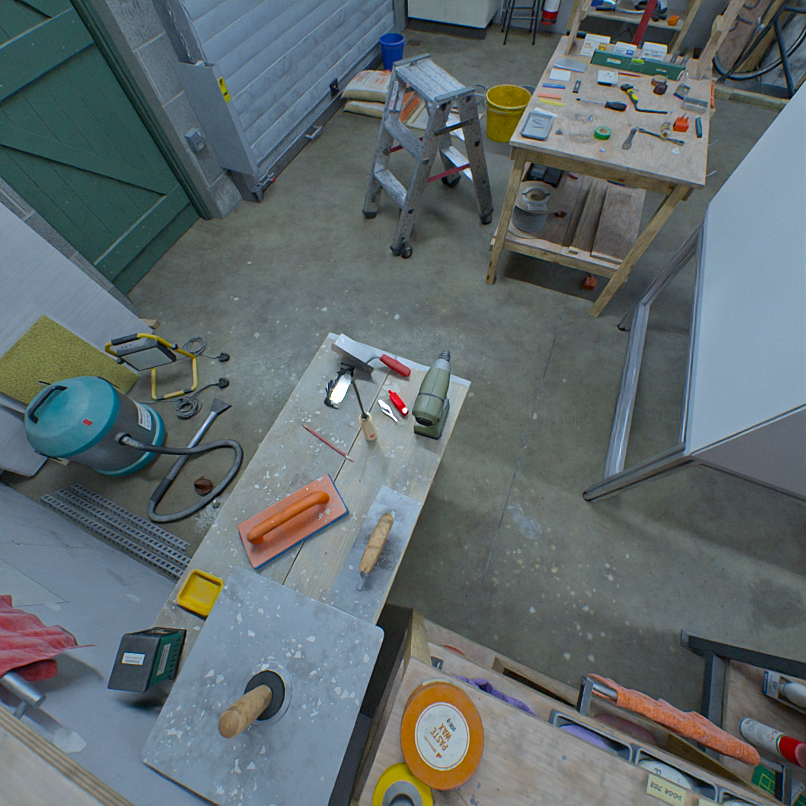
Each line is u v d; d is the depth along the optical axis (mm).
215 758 545
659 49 1543
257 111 2230
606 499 1559
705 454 882
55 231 1550
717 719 1118
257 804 521
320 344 1940
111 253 1938
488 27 3552
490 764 528
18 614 658
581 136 1365
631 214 1865
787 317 744
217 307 2067
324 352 1041
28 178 1522
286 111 2454
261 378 1859
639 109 1427
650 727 1094
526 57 3262
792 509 1518
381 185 2071
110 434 1406
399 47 3033
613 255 1743
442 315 2003
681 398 1755
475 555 1477
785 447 743
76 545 1333
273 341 1956
